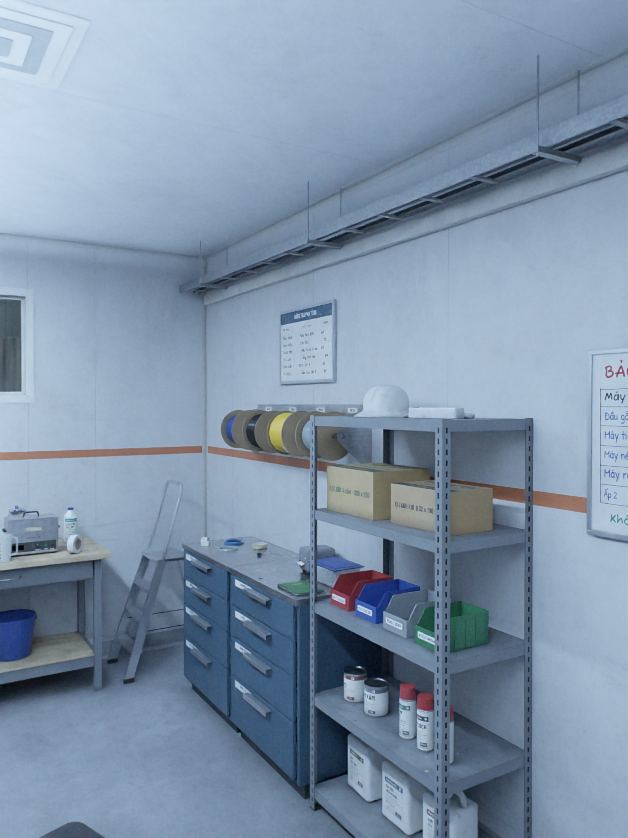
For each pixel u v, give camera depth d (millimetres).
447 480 2394
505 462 2735
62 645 4600
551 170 2483
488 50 2250
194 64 2342
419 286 3180
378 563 3471
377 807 3006
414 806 2810
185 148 3108
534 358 2606
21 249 4716
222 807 3178
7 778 3427
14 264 4694
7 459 4688
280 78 2441
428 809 2682
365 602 2984
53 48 2208
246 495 4798
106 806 3187
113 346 5044
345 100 2617
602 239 2351
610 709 2340
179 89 2527
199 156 3207
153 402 5204
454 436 2986
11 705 4253
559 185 2453
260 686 3501
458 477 2967
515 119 2678
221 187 3664
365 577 3227
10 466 4699
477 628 2579
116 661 4955
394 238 3273
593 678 2396
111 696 4380
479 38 2176
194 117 2773
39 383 4787
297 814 3124
